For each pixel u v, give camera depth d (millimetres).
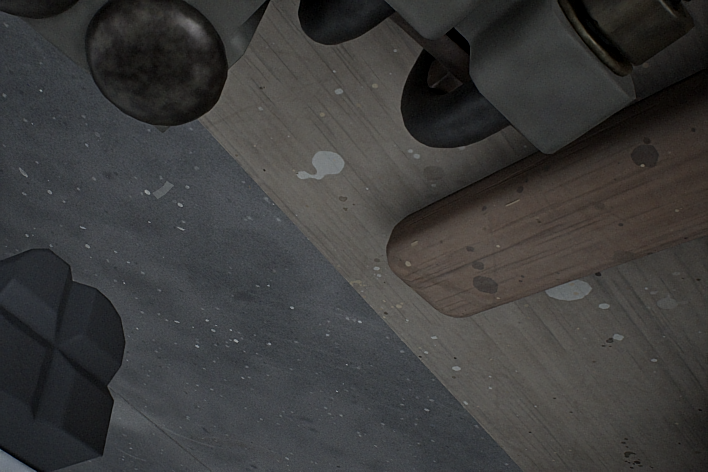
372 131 183
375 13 104
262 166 204
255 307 1814
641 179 148
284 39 173
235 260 1712
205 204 1612
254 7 103
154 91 107
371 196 198
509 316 212
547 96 99
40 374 82
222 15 105
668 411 217
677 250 177
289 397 2054
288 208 212
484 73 101
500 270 178
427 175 187
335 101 181
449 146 117
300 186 205
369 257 215
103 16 105
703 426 216
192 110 110
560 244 166
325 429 2109
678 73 147
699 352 197
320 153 194
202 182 1566
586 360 214
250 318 1854
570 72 97
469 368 235
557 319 206
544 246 168
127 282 1931
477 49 104
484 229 171
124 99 110
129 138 1549
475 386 240
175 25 103
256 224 1600
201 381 2161
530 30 97
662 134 141
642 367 208
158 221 1709
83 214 1790
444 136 115
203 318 1926
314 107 184
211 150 1491
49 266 89
